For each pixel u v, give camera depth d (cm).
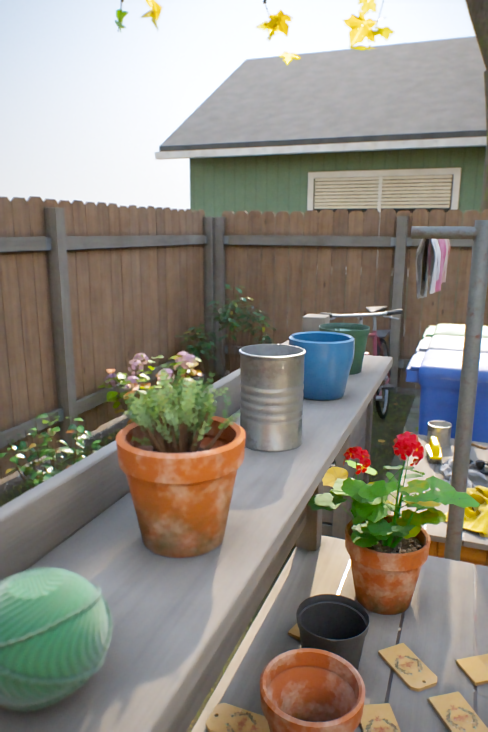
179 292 558.9
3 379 353.4
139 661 33.9
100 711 30.4
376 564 99.6
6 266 347.8
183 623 37.2
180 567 43.4
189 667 33.6
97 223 427.8
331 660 77.5
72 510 47.5
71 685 29.4
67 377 396.3
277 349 70.8
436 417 296.0
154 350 523.5
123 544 46.5
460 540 161.3
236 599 40.0
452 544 161.4
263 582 97.6
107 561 44.1
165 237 515.9
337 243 560.3
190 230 569.0
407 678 88.4
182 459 40.9
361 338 100.4
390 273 552.7
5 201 342.6
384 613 103.7
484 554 181.6
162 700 31.1
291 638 97.8
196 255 586.2
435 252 160.3
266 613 104.1
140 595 40.0
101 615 31.2
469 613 104.4
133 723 29.6
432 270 165.0
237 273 607.1
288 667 78.1
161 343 534.0
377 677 89.3
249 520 50.5
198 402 44.0
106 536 47.7
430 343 351.7
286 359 63.9
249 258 599.0
